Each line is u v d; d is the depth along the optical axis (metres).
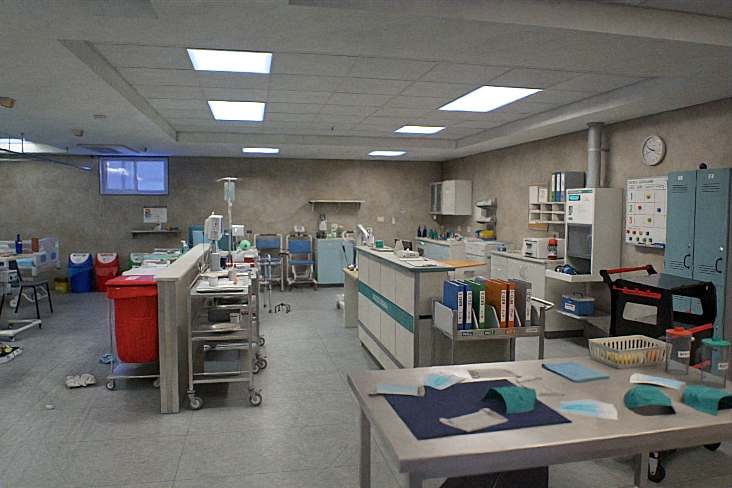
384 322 4.564
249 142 7.684
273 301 8.369
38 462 3.023
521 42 2.869
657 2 2.635
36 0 2.402
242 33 2.743
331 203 10.199
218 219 5.195
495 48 2.988
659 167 4.931
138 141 7.367
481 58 3.196
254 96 5.080
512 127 6.526
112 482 2.826
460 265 6.489
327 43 2.919
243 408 3.926
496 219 8.314
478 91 4.808
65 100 4.446
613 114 5.057
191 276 4.792
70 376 4.414
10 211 9.057
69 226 9.272
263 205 9.941
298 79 4.395
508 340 3.879
